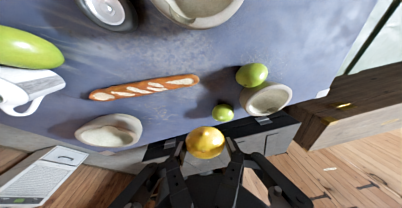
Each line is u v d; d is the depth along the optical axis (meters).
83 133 0.246
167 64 0.227
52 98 0.238
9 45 0.131
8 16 0.148
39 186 0.930
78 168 1.440
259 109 0.320
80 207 1.310
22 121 0.266
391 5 0.299
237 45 0.223
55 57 0.165
